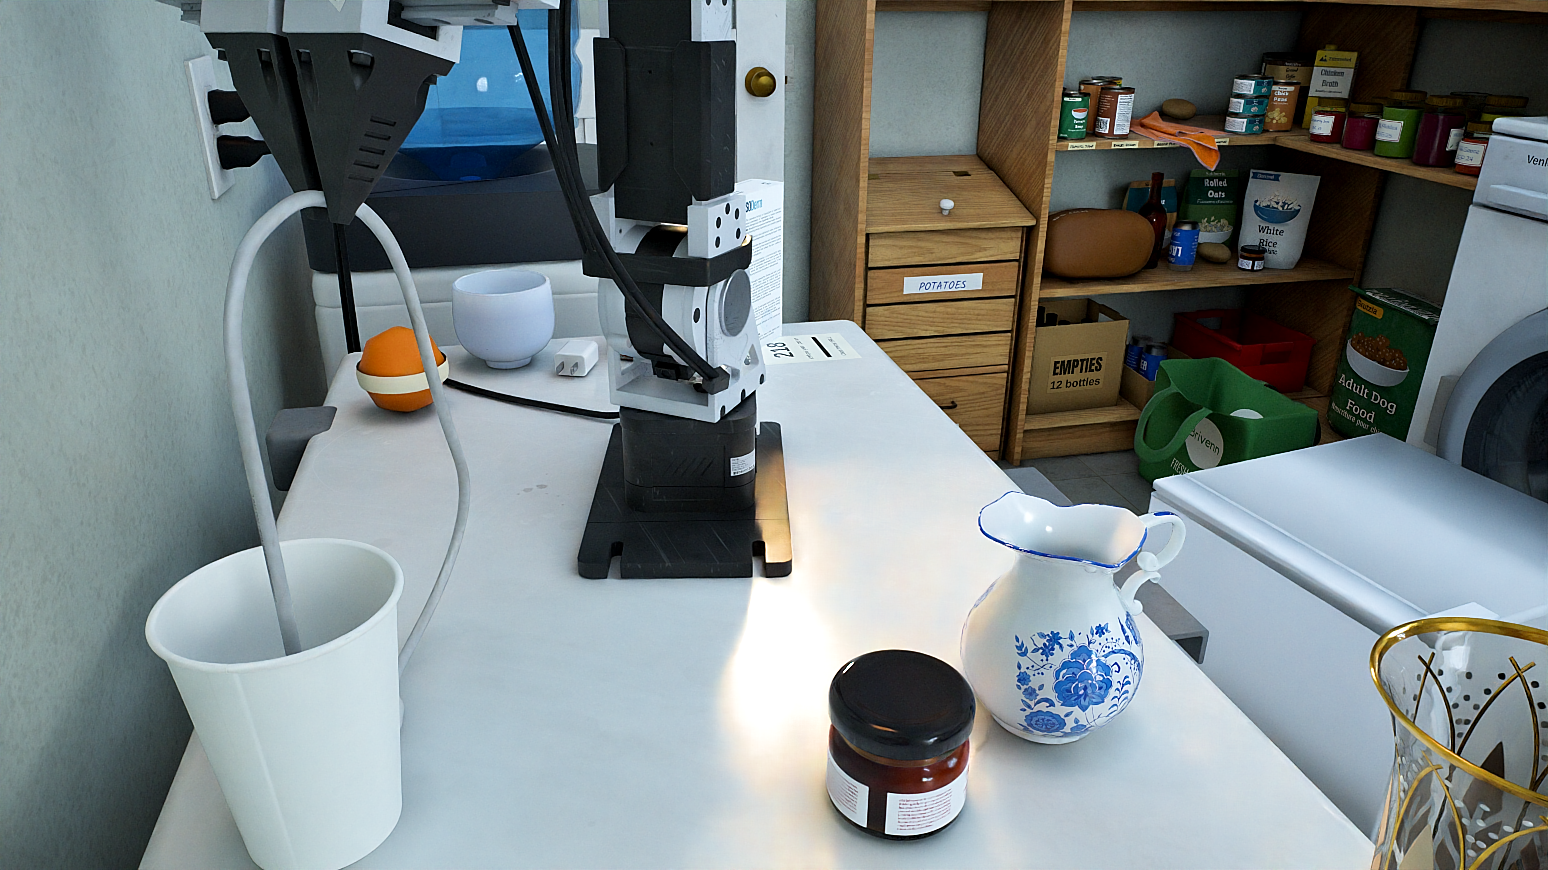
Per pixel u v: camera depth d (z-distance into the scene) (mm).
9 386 538
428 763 478
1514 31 2287
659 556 626
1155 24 2767
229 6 372
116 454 666
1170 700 524
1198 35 2807
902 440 809
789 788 465
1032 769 478
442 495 719
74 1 662
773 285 999
